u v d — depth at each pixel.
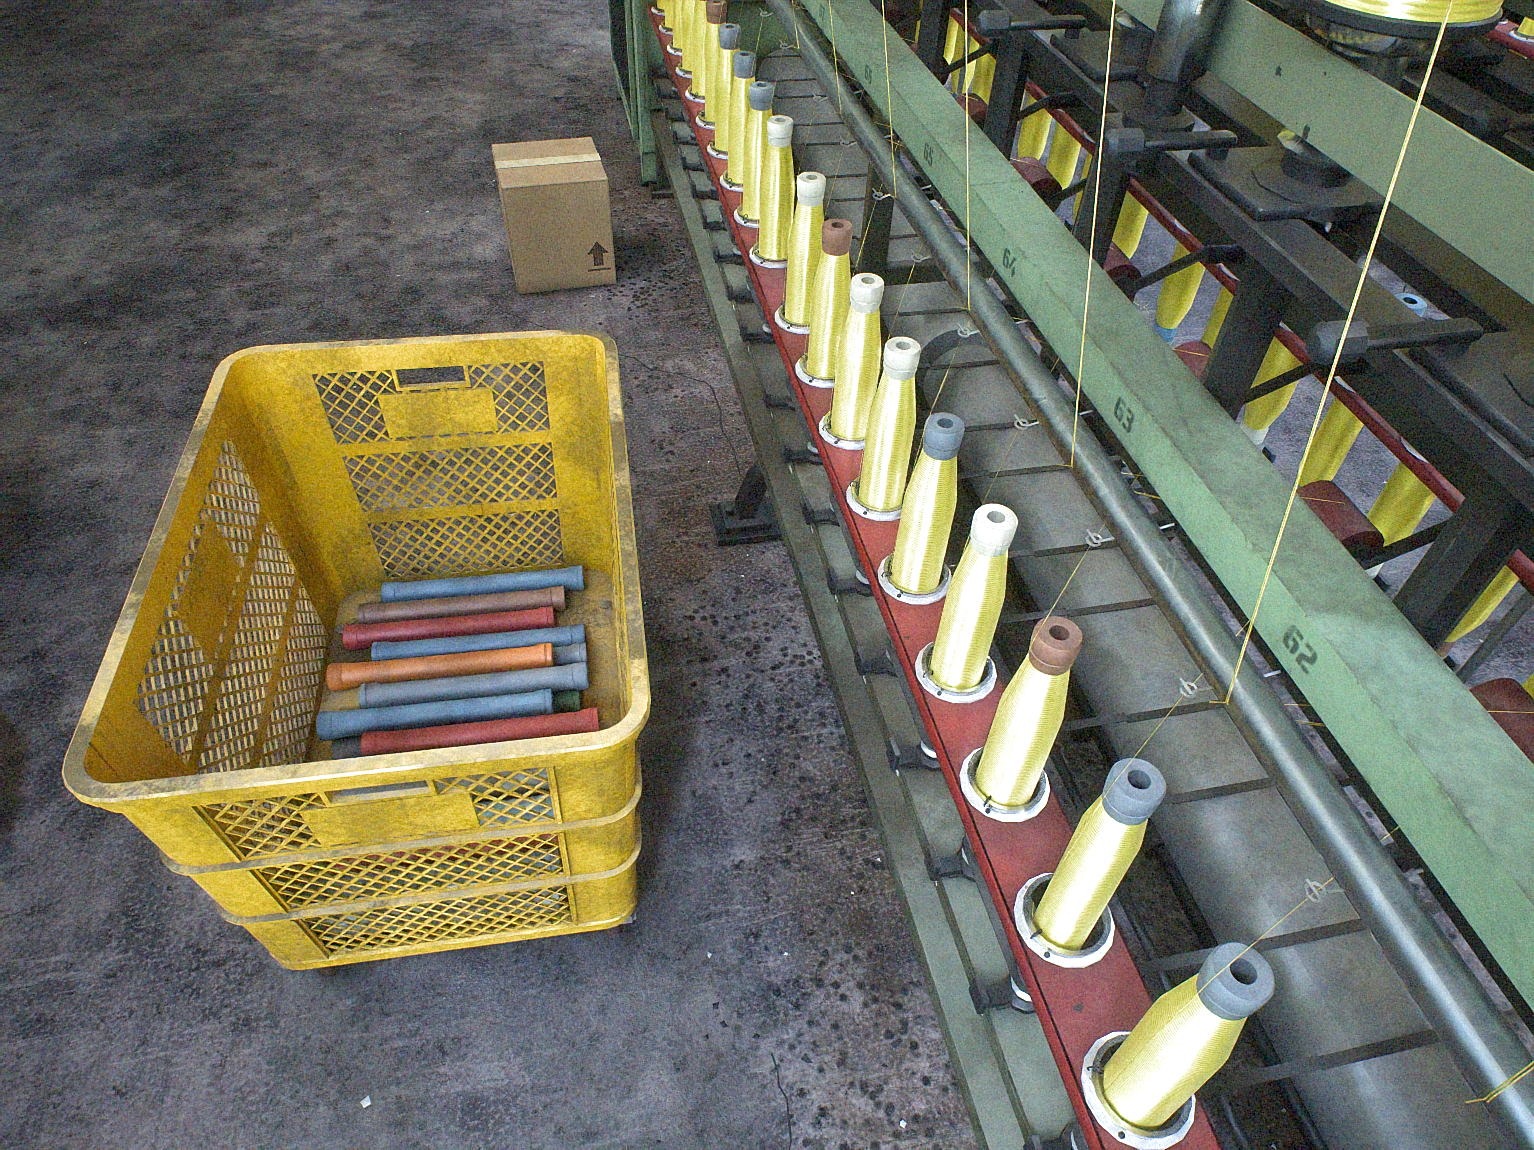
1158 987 1.624
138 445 2.470
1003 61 0.731
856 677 1.689
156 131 3.732
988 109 0.760
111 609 2.098
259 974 1.583
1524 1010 0.620
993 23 0.578
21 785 1.801
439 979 1.589
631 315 2.972
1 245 3.113
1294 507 0.476
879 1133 1.458
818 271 1.593
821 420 1.630
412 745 1.612
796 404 1.903
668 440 2.565
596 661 1.845
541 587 1.933
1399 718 0.390
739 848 1.769
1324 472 1.647
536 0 4.951
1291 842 1.298
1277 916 1.238
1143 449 0.534
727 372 2.786
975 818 1.130
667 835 1.781
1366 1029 1.136
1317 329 0.352
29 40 4.320
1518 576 1.276
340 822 1.159
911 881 1.433
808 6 1.051
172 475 2.398
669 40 2.859
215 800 1.069
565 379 1.710
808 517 1.721
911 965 1.634
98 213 3.279
